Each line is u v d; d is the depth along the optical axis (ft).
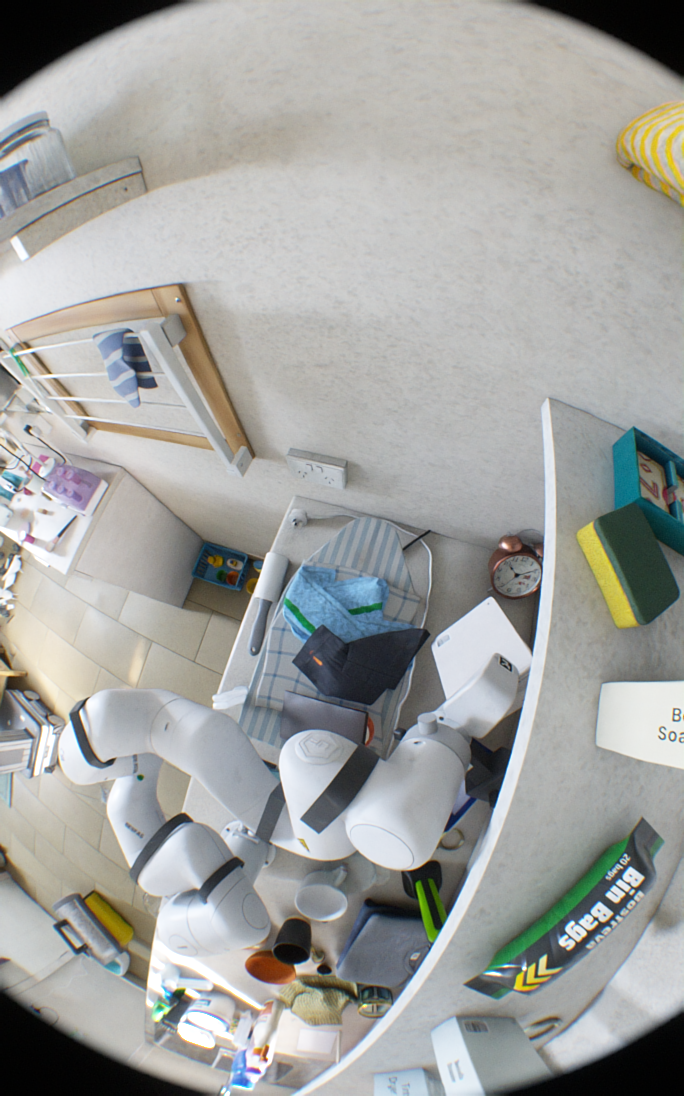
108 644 4.672
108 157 0.326
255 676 1.683
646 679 0.591
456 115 0.265
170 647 4.719
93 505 2.719
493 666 0.944
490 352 0.893
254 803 0.826
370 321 0.925
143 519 3.584
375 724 1.587
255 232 0.667
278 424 1.640
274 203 0.570
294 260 0.753
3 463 5.529
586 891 0.328
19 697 3.588
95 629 4.762
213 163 0.436
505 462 1.377
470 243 0.581
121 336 0.918
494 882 0.426
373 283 0.785
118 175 0.360
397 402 1.260
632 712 0.461
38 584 5.046
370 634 1.697
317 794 0.621
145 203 0.534
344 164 0.444
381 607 1.783
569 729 0.563
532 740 0.560
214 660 4.669
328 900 1.271
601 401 0.868
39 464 3.060
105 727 0.765
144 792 1.008
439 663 1.526
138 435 2.107
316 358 1.145
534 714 0.583
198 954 0.504
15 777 3.319
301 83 0.220
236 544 4.765
